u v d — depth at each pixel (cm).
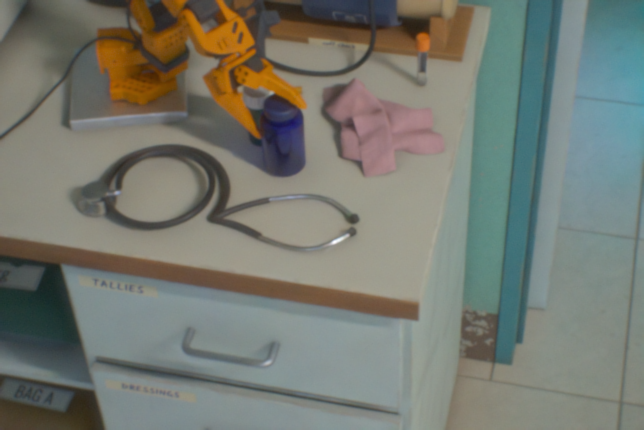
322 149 164.4
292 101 154.0
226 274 150.8
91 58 176.1
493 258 220.5
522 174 204.7
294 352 161.5
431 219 155.3
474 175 207.9
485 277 224.4
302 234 154.4
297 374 164.6
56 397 205.4
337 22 180.3
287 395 170.9
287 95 153.8
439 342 193.0
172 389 173.8
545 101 200.2
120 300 162.4
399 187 159.2
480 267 222.9
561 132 215.0
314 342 159.1
